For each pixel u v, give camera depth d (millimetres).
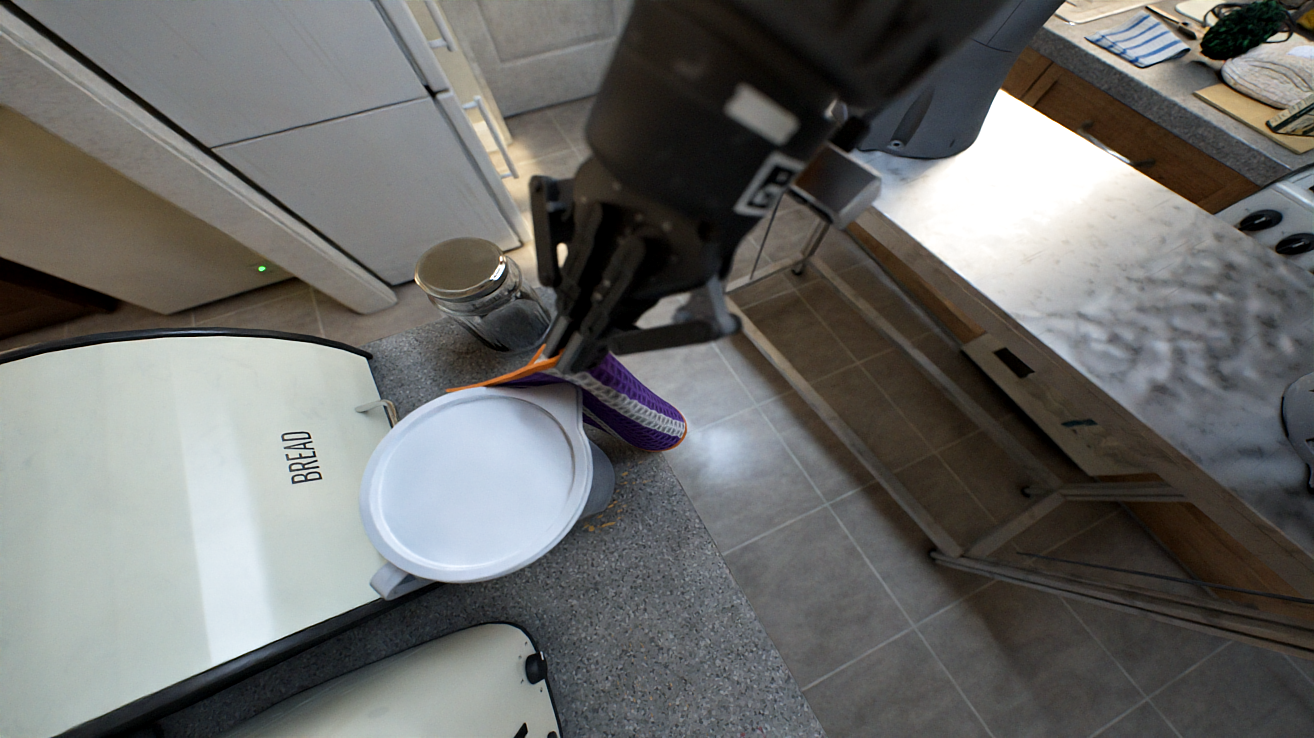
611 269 162
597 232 159
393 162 1152
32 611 240
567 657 371
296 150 1028
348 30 865
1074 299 570
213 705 356
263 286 1615
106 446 291
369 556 338
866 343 1515
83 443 288
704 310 157
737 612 386
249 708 355
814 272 1653
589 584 396
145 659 241
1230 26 704
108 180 1086
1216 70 754
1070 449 1230
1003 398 1425
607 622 383
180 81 832
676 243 147
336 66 910
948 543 1103
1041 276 587
